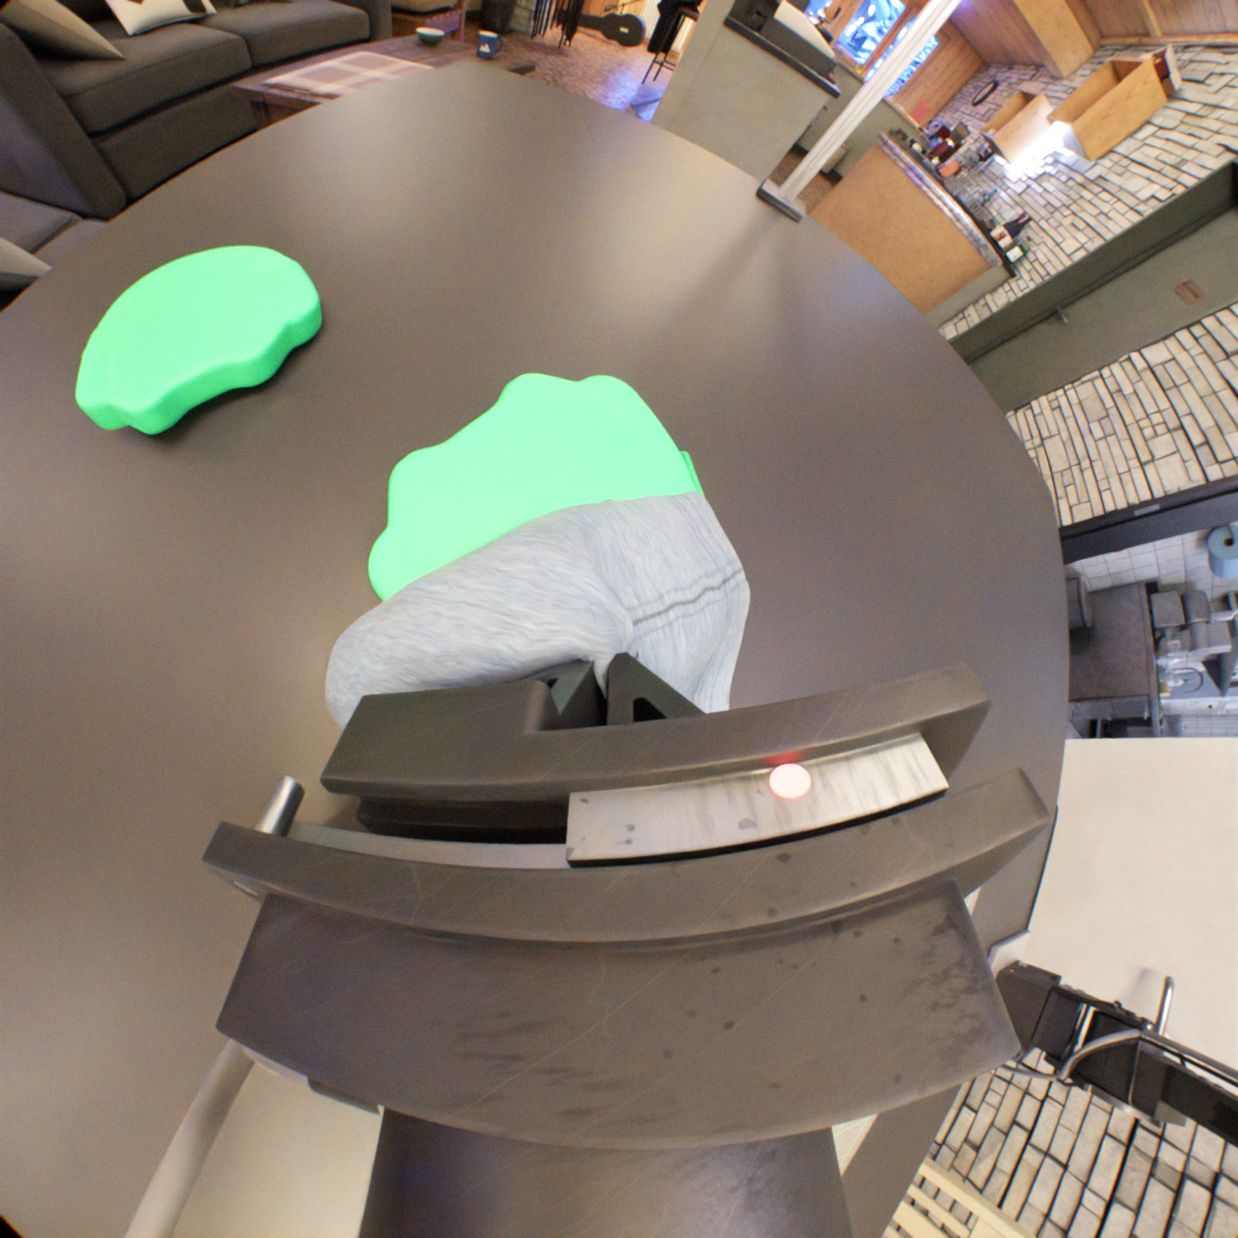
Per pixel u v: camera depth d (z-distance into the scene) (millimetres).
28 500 69
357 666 92
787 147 1327
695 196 259
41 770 62
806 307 270
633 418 150
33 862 52
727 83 1061
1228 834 307
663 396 197
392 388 149
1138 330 814
